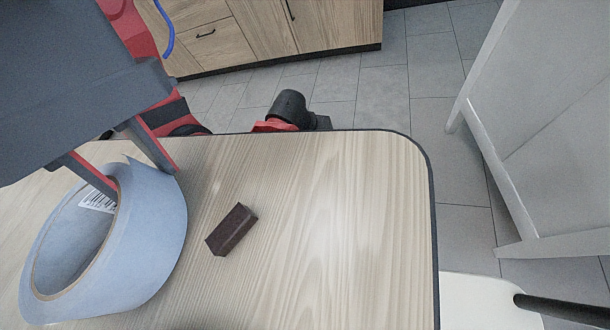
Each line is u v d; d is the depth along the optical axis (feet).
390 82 3.692
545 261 1.966
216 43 4.472
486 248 2.182
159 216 0.425
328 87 4.104
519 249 1.713
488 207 2.354
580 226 1.176
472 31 3.689
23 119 0.254
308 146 0.494
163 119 1.188
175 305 0.410
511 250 1.825
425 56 3.739
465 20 3.877
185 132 1.283
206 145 0.612
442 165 2.748
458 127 2.919
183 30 4.281
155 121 1.148
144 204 0.400
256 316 0.356
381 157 0.425
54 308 0.317
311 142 0.497
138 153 0.717
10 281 0.623
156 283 0.422
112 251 0.335
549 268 1.932
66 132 0.296
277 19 3.742
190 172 0.580
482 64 1.857
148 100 0.394
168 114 1.207
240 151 0.555
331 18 3.548
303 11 3.523
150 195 0.426
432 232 0.337
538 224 1.498
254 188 0.485
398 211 0.368
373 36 3.700
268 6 3.543
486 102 1.922
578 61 1.058
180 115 1.282
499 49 1.632
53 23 0.259
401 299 0.306
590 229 1.120
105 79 0.326
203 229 0.476
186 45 4.649
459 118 2.579
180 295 0.417
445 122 3.017
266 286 0.376
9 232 0.776
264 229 0.430
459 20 3.925
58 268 0.418
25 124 0.256
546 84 1.274
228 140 0.591
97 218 0.517
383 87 3.686
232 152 0.563
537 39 1.278
